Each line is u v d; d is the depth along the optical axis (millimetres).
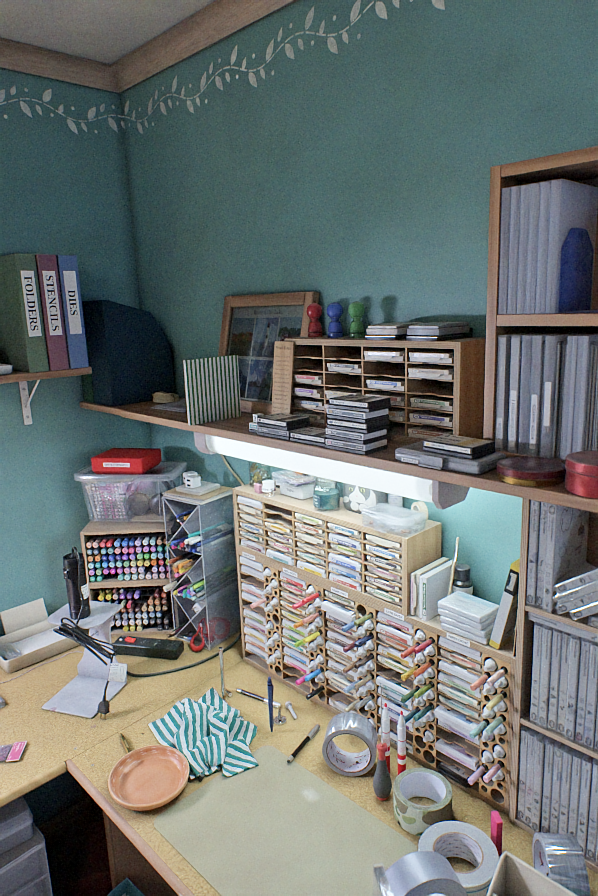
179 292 1881
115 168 1939
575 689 1028
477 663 1176
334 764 1296
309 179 1437
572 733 1045
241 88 1542
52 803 2073
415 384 1214
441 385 1271
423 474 1044
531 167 928
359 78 1292
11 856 1414
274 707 1525
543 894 859
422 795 1232
